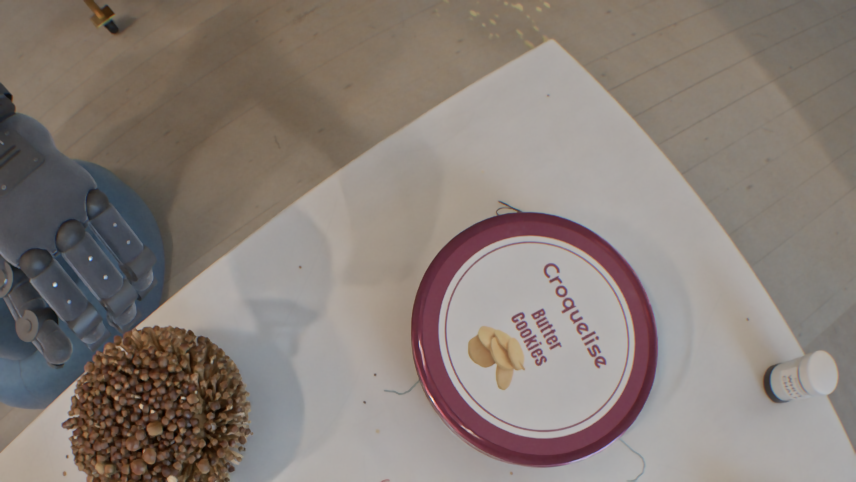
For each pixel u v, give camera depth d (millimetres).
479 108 526
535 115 516
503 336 453
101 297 354
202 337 490
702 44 1113
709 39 1108
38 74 1461
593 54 1177
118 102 1406
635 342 432
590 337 440
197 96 1363
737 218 1122
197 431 458
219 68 1352
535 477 523
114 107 1408
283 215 563
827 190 1060
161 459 457
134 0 1404
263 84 1331
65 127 1436
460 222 533
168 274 1374
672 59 1135
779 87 1072
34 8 1475
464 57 1239
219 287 575
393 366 546
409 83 1265
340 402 555
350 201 551
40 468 614
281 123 1323
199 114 1362
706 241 486
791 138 1076
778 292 1106
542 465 448
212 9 1358
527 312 449
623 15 1154
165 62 1381
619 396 436
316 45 1306
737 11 1081
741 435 483
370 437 550
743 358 482
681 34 1124
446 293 460
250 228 1337
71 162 329
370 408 550
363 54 1284
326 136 1303
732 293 482
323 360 557
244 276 571
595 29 1172
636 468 505
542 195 517
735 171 1117
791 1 1035
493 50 1225
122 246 350
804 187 1076
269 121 1328
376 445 549
